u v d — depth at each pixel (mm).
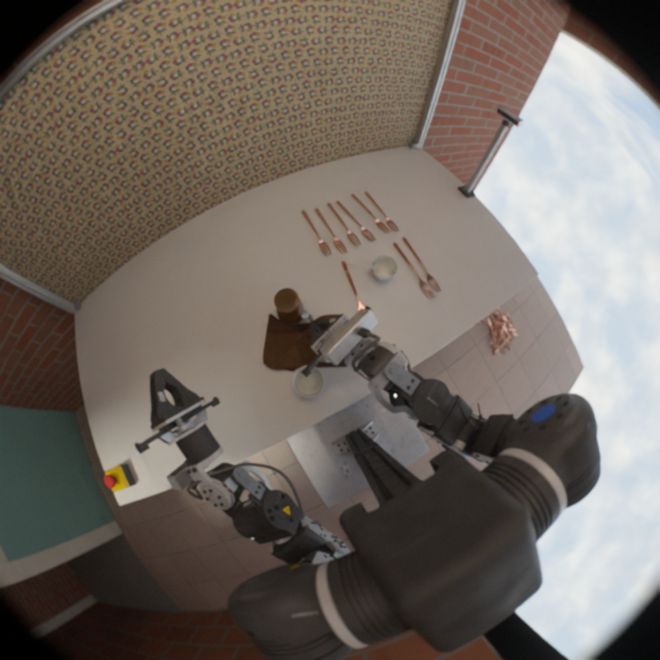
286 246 635
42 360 668
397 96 517
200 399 317
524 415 187
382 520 163
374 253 628
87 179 309
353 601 97
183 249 643
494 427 248
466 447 317
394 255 627
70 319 684
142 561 939
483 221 675
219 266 622
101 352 560
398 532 136
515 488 121
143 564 931
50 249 360
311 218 661
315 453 794
